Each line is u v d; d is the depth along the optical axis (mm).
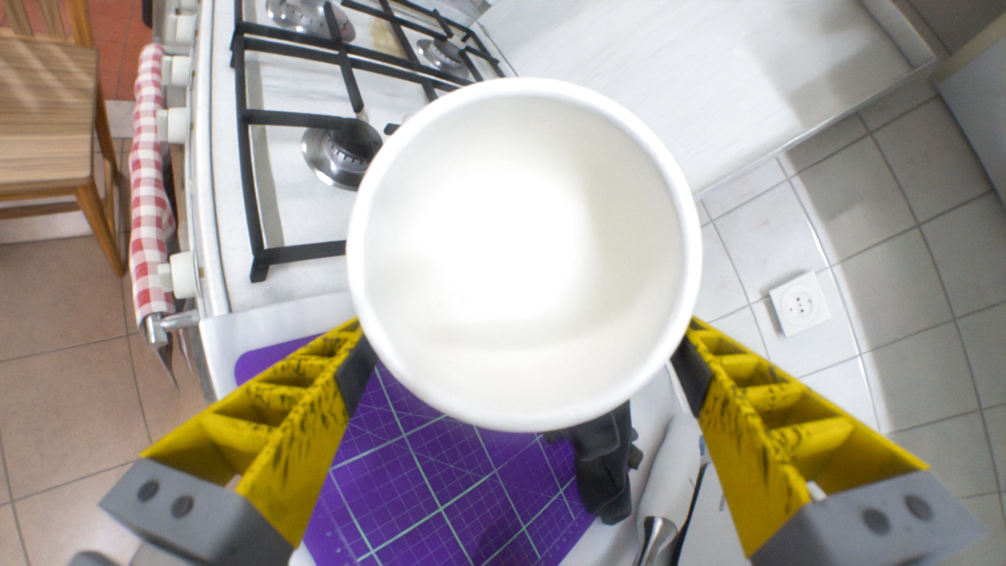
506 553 196
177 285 200
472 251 138
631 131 77
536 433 260
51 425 427
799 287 397
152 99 276
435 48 500
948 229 250
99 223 460
